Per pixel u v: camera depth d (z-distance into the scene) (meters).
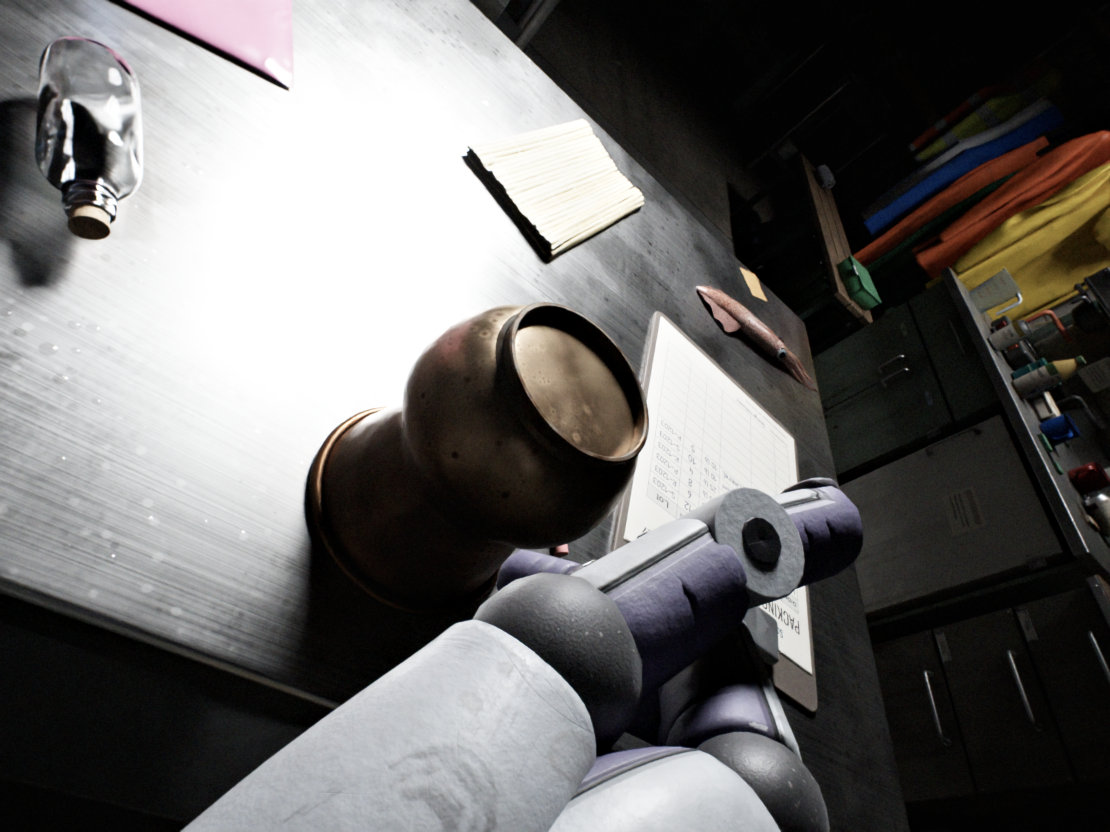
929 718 1.759
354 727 0.065
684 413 0.589
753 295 0.875
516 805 0.061
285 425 0.324
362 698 0.070
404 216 0.463
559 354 0.277
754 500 0.106
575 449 0.245
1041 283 2.761
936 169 3.142
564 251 0.592
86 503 0.252
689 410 0.598
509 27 2.413
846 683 0.568
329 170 0.433
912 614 1.992
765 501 0.107
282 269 0.368
